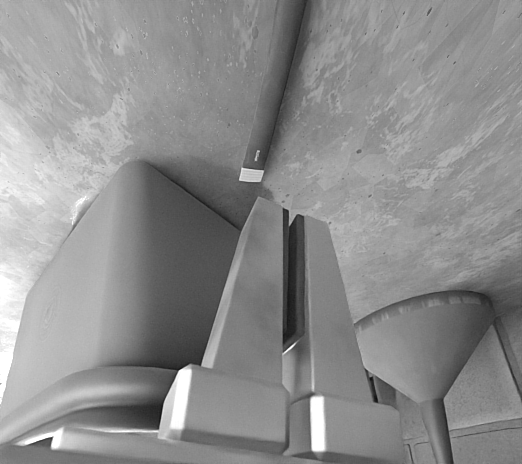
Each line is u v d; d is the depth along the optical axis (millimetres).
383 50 133
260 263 63
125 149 154
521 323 404
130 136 149
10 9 124
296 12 117
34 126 146
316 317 62
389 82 140
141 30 122
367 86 140
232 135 151
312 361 58
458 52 140
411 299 311
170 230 150
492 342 435
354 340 64
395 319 318
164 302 129
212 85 133
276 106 135
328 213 203
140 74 130
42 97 137
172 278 138
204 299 153
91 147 152
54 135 148
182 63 127
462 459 474
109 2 119
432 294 304
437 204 200
